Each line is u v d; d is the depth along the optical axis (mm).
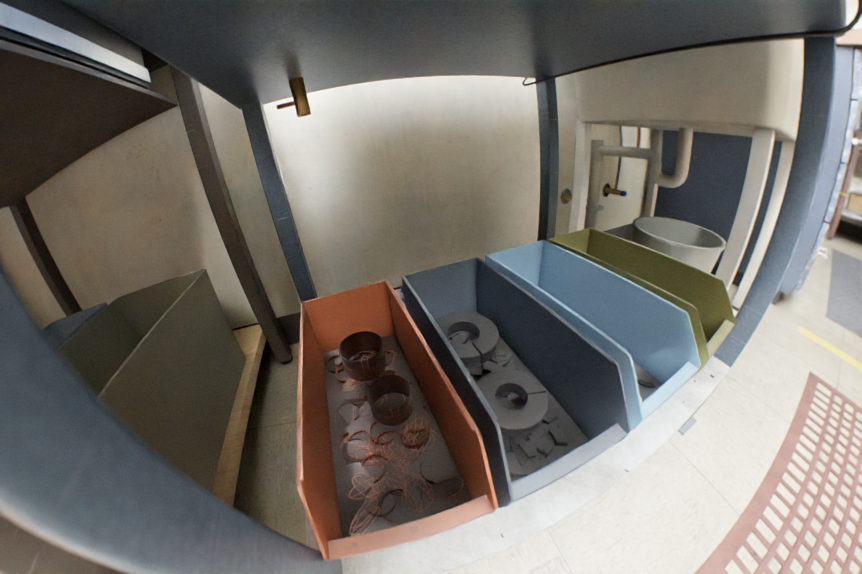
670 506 176
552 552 208
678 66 200
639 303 244
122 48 227
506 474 151
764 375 212
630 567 144
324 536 148
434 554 165
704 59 154
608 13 138
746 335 158
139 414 208
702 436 223
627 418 154
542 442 217
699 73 173
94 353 346
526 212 728
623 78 312
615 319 288
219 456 324
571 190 719
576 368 221
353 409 321
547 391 274
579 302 359
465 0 161
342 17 179
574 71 324
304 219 635
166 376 272
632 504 210
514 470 202
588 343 200
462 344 351
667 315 204
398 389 318
